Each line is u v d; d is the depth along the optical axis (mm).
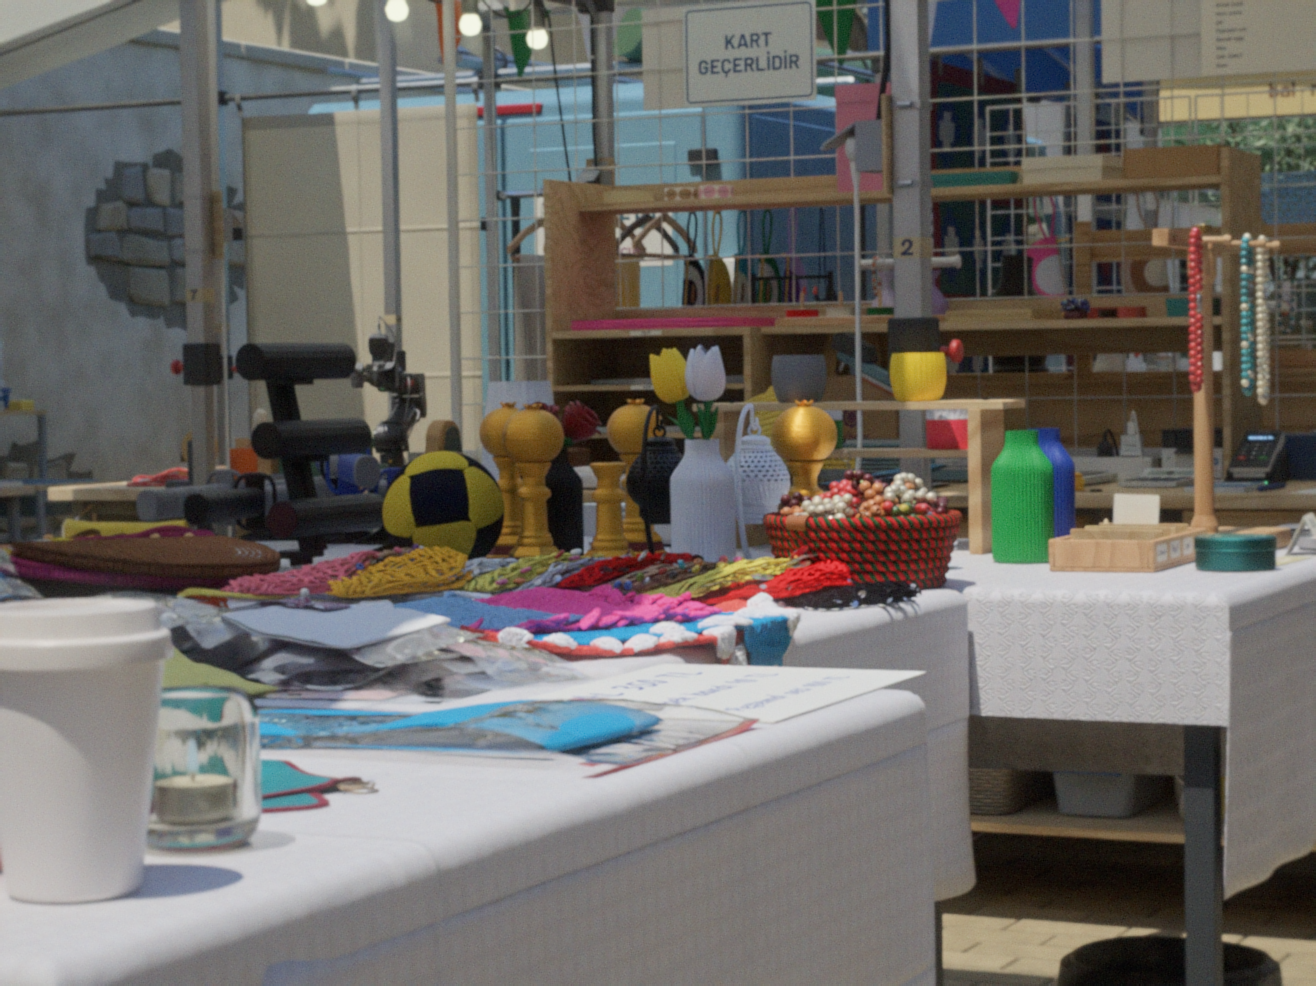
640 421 3360
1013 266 5730
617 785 1565
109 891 1233
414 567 2878
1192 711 2754
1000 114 9500
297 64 11683
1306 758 3022
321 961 1280
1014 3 7529
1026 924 4910
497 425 3337
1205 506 3312
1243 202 5229
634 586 2738
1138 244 5589
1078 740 3596
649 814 1585
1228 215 5137
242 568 2962
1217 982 2786
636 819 1570
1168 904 5069
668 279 9147
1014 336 5562
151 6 9502
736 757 1698
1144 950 3426
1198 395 3309
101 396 10538
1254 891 5189
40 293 10224
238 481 3616
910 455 3455
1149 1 5503
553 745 1657
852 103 5545
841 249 9782
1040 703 2821
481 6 8898
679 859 1621
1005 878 5355
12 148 10069
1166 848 5644
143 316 10769
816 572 2699
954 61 9296
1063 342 5519
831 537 2805
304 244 9224
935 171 5618
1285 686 2948
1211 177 5218
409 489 3149
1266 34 5394
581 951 1510
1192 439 5231
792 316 5555
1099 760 3584
